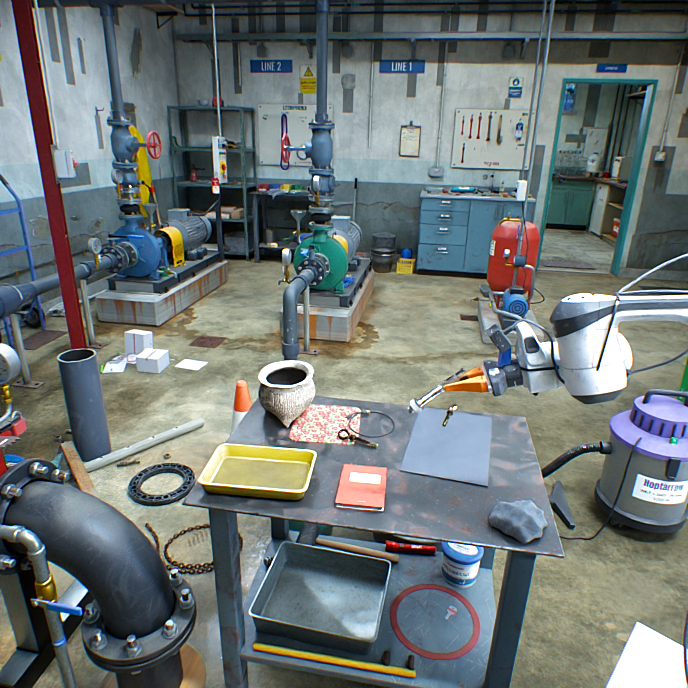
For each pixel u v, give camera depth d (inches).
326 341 159.20
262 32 233.14
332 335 157.75
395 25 223.84
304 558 64.73
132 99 213.91
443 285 222.35
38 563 44.30
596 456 104.22
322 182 148.59
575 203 359.84
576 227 368.04
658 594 72.46
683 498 78.22
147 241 165.54
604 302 32.67
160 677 54.81
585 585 73.77
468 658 53.62
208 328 167.49
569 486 94.98
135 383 129.92
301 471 49.67
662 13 206.12
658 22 207.39
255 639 55.14
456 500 46.42
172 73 243.08
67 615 63.85
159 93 233.62
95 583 49.37
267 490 45.37
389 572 60.57
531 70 221.00
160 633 52.27
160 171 240.04
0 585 56.11
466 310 190.84
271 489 45.15
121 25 202.36
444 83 227.90
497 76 223.99
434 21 220.82
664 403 79.04
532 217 241.65
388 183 247.43
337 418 59.22
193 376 134.41
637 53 212.29
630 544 81.49
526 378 37.87
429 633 56.27
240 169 257.17
